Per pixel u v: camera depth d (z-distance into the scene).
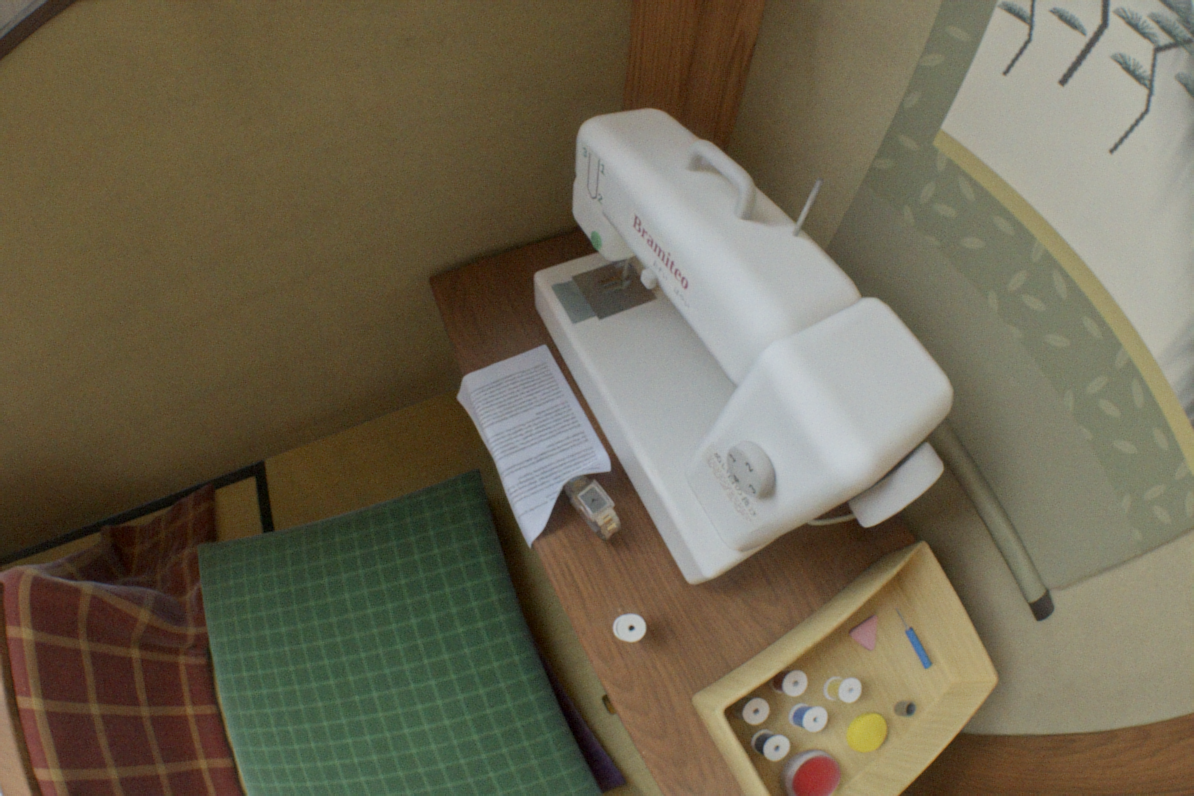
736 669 0.341
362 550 0.590
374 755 0.416
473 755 0.432
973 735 0.317
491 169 0.552
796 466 0.228
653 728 0.317
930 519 0.410
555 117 0.530
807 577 0.396
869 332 0.233
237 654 0.469
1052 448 0.246
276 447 0.780
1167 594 0.110
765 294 0.249
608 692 0.339
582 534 0.427
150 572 0.588
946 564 0.391
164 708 0.415
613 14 0.443
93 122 0.251
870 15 0.288
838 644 0.348
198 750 0.409
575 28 0.442
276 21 0.298
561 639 0.640
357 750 0.417
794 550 0.414
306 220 0.480
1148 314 0.145
